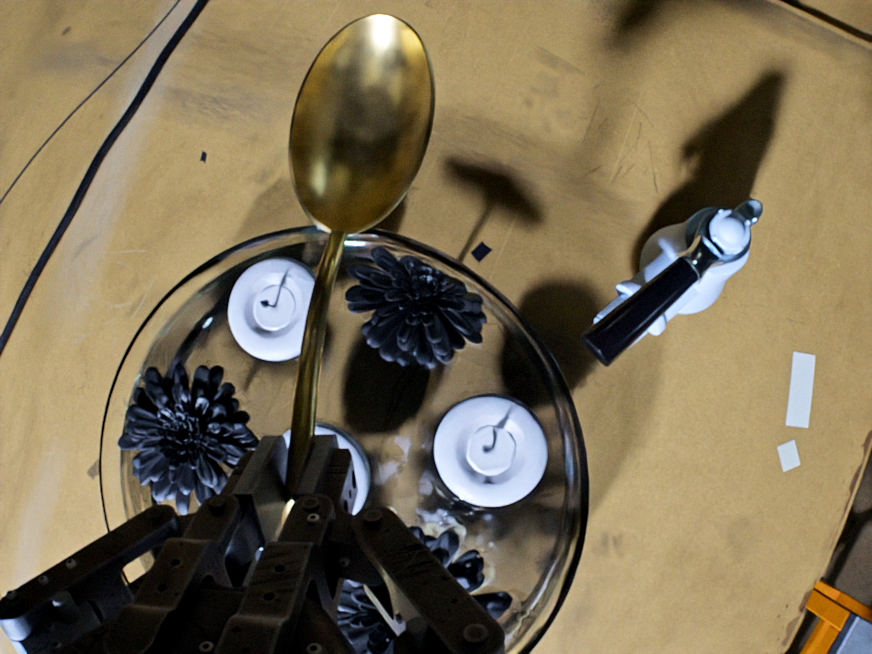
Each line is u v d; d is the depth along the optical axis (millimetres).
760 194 367
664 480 353
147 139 427
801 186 364
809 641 916
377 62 204
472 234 386
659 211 374
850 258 354
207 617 114
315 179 201
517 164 389
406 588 122
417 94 199
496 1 407
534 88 395
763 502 343
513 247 382
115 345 408
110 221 422
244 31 430
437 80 404
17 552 399
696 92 381
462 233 387
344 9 421
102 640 104
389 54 202
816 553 333
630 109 385
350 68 204
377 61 204
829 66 372
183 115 426
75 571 124
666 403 359
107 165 430
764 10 383
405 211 393
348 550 144
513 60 399
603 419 362
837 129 366
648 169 378
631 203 377
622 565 349
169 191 418
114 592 130
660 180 377
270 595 115
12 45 471
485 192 389
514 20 404
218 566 134
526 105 394
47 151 442
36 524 399
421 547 135
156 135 427
